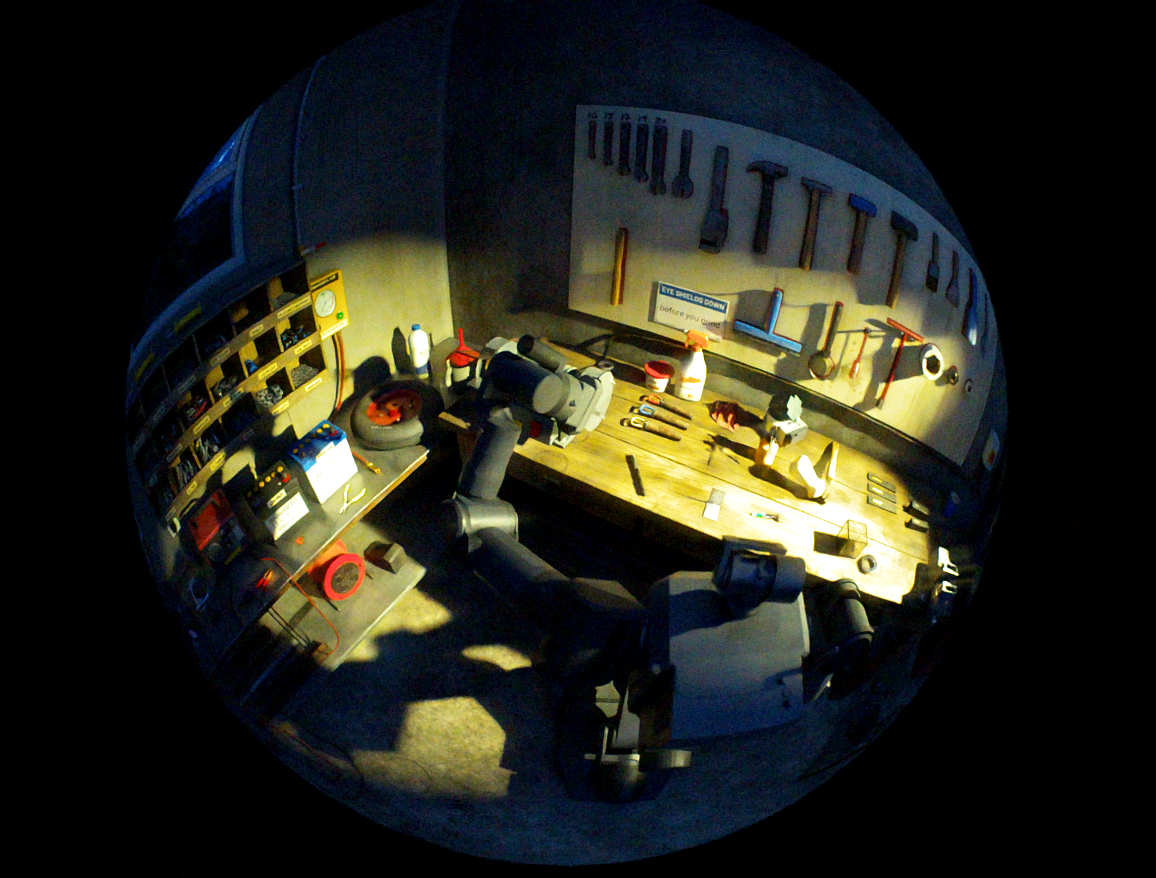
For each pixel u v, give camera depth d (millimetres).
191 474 885
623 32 898
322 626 1457
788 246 1141
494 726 1370
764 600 476
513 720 1401
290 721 1110
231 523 988
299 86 678
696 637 511
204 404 909
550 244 1623
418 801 968
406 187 1513
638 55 959
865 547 1021
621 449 1351
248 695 975
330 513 1259
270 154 835
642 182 1276
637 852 734
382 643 1617
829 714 1237
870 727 853
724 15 591
